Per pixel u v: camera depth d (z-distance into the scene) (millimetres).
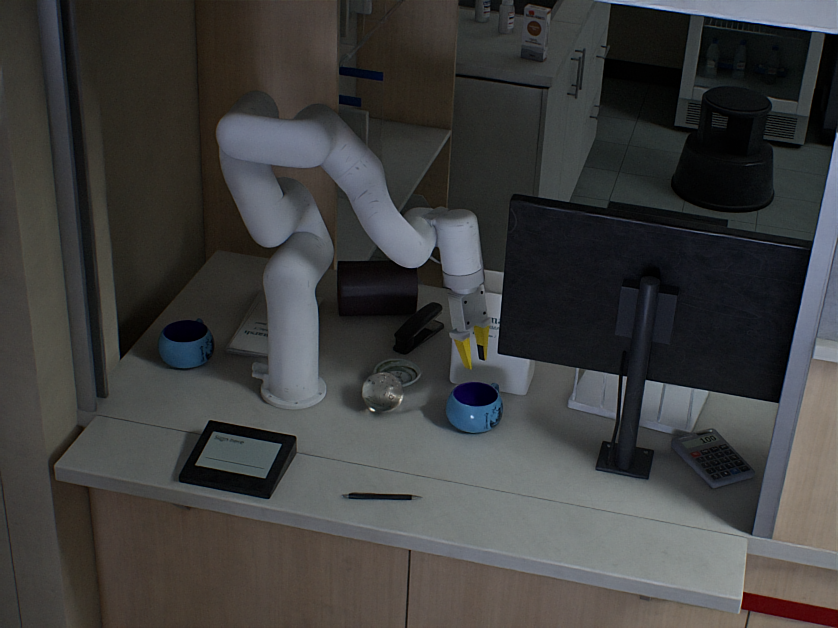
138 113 2843
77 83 2283
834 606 2452
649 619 2552
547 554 2315
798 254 2321
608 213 2362
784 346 2411
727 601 2264
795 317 2379
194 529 2669
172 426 2543
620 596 2539
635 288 2377
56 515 2554
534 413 2674
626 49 6838
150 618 2814
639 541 2364
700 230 2337
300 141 2309
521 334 2506
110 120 2722
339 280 2901
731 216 5638
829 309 2170
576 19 4796
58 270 2398
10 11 2103
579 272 2420
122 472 2413
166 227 3086
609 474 2523
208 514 2643
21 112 2185
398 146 4209
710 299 2395
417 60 4261
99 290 2495
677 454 2594
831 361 2186
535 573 2317
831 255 2113
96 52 2615
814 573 2425
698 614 2523
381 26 4230
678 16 6705
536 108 4346
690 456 2563
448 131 4341
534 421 2651
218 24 3040
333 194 3191
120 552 2739
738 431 2677
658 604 2530
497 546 2322
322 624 2725
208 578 2726
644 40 6797
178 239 3166
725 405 2753
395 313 2939
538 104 4338
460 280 2470
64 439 2533
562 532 2368
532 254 2422
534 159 4433
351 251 3599
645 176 5915
